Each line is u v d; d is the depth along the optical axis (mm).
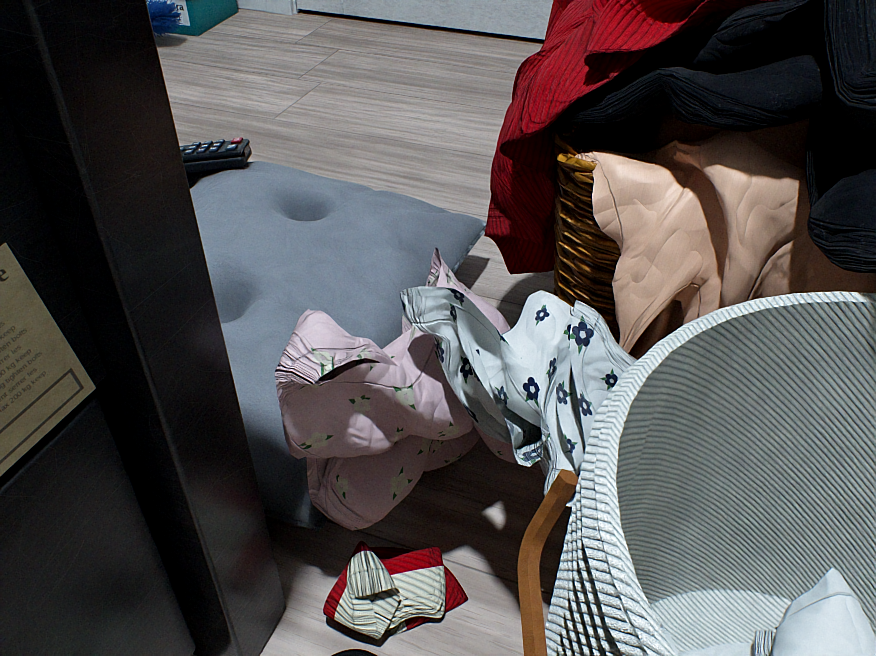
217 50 1592
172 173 345
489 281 944
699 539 552
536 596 353
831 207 438
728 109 469
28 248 309
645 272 538
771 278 533
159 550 477
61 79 275
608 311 637
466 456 721
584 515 313
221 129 1288
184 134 1272
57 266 326
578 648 324
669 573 567
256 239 736
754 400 463
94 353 360
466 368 498
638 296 544
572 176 581
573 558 329
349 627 565
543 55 609
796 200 498
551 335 529
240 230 742
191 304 382
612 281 565
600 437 336
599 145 756
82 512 378
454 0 1636
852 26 441
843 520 527
